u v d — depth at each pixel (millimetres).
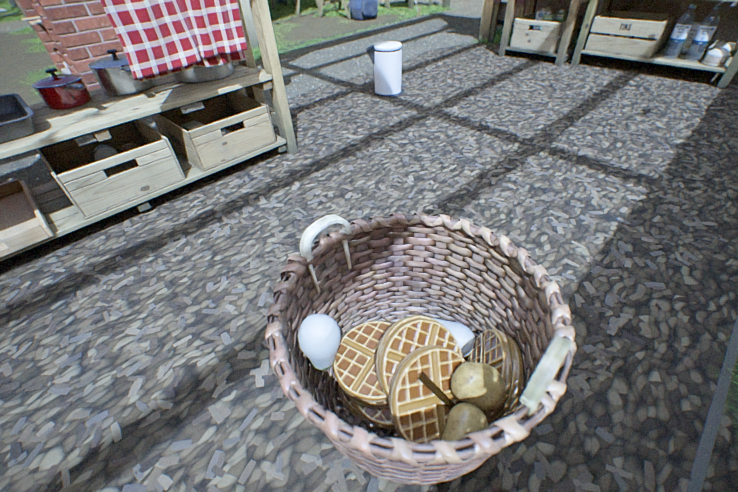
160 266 1144
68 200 1334
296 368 633
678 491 639
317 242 723
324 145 1760
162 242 1239
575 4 2332
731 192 1316
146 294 1057
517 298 701
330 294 785
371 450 425
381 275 848
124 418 781
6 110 1231
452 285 836
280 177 1542
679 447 692
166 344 922
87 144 1454
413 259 832
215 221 1315
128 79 1317
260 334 932
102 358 898
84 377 861
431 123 1905
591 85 2240
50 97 1221
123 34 1024
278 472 688
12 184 1361
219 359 882
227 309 999
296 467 694
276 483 675
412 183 1454
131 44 1046
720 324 895
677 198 1303
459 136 1767
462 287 825
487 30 3161
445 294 865
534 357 633
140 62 1079
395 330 655
